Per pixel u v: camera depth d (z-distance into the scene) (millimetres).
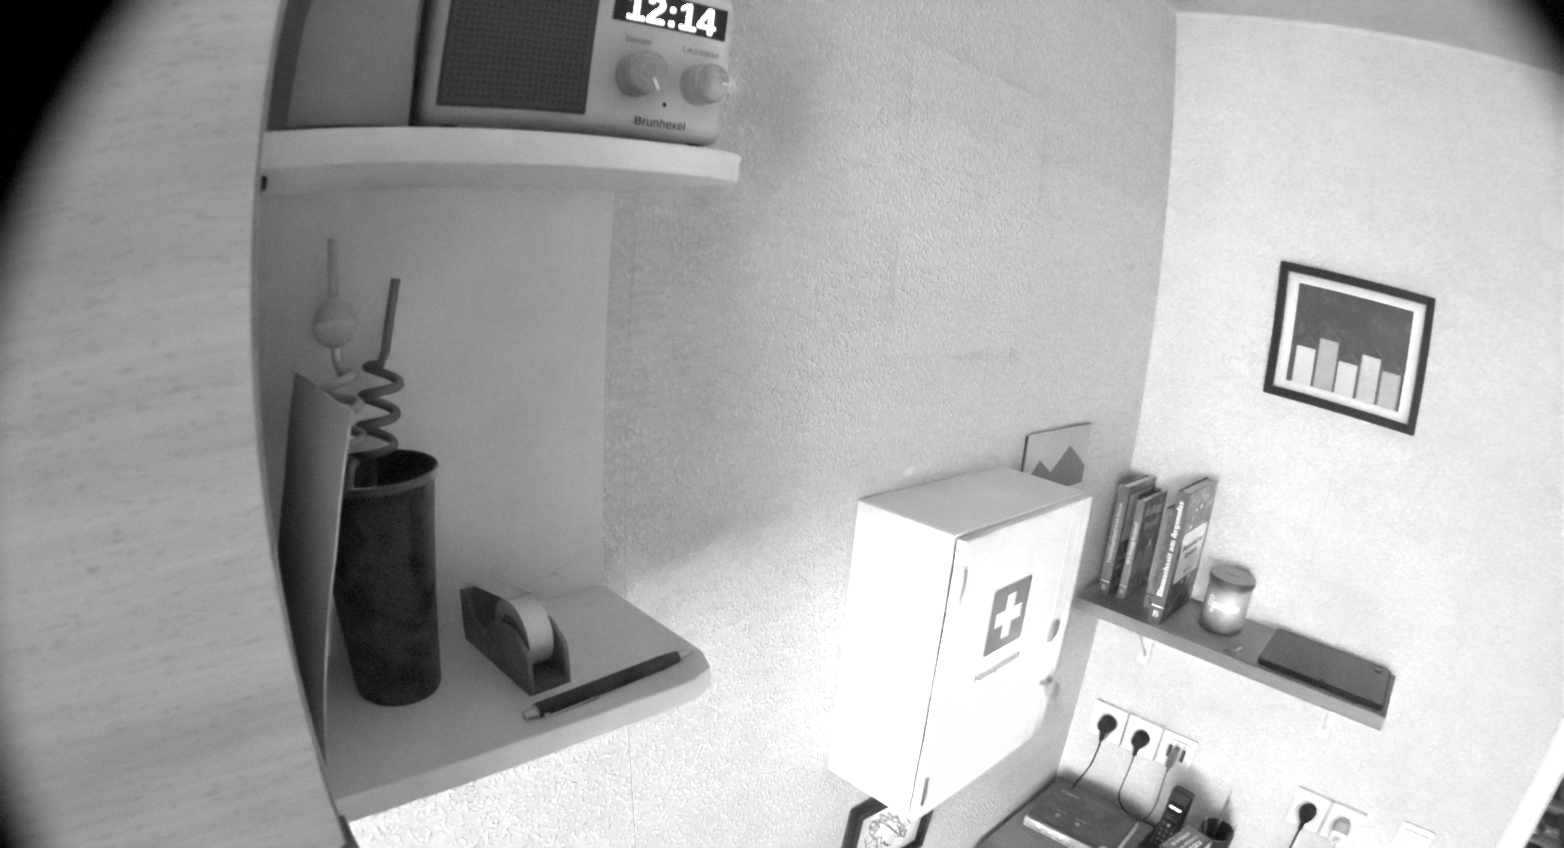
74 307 123
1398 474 1094
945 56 779
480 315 510
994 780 1447
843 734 980
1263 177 1159
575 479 610
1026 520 883
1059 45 928
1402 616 1119
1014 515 888
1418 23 797
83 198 115
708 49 420
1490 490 967
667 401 670
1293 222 1141
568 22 350
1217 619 1272
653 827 809
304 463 394
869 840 1141
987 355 1000
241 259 158
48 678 135
